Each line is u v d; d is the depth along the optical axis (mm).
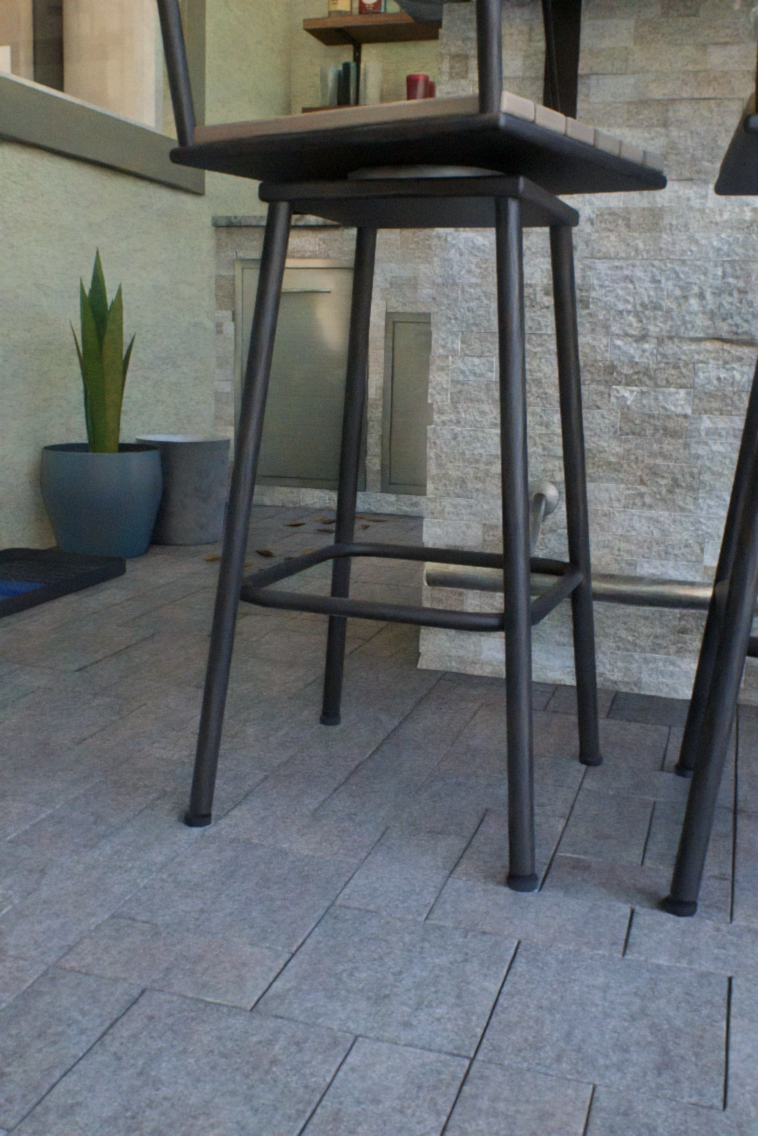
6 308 2583
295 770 1404
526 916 1054
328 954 979
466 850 1192
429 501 1800
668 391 1652
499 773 1413
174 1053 834
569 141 1036
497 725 1592
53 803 1280
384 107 1007
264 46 3772
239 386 3619
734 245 1590
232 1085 799
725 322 1608
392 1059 835
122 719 1573
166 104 3282
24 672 1780
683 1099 795
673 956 988
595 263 1652
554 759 1464
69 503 2609
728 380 1628
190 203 3381
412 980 942
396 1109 779
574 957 984
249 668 1837
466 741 1523
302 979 939
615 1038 867
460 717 1622
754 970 967
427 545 1819
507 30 1625
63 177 2747
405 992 924
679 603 1551
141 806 1281
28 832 1203
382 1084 805
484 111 943
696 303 1618
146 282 3177
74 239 2818
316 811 1283
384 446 3505
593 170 1125
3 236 2547
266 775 1386
